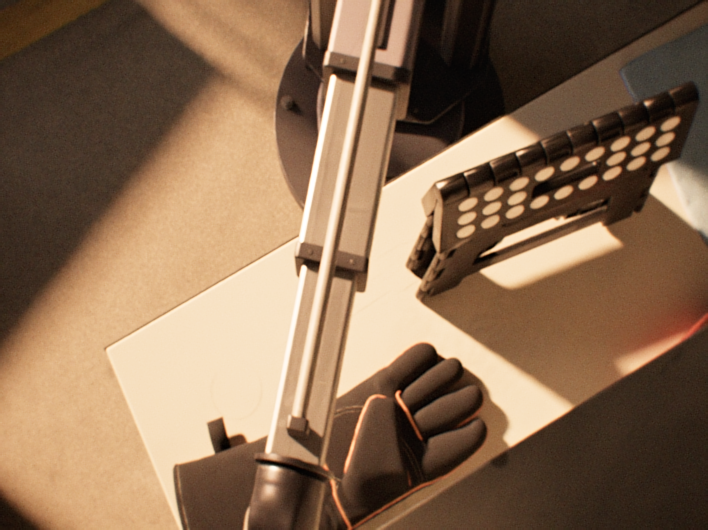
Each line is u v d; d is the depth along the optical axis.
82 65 2.575
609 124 1.288
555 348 1.568
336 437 1.514
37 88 2.563
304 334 1.268
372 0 1.308
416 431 1.521
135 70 2.573
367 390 1.535
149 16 2.600
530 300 1.582
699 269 1.591
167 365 1.561
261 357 1.564
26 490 2.378
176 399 1.551
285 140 2.490
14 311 2.457
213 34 2.591
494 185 1.291
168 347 1.566
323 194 1.294
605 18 2.602
